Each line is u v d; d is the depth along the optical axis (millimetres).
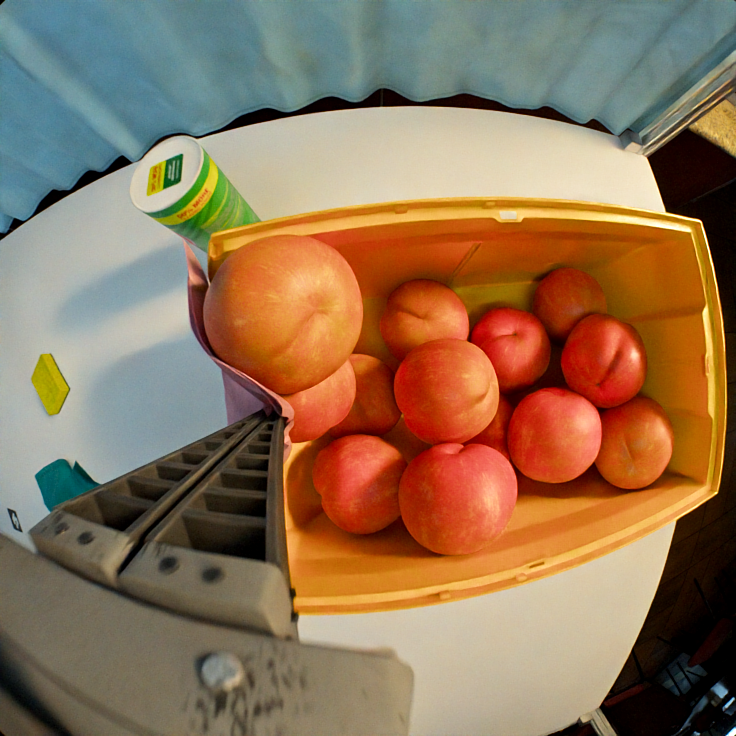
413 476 212
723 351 163
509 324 289
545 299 297
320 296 146
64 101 184
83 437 372
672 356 212
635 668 1229
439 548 194
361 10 204
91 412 371
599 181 358
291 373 149
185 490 85
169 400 369
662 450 195
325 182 363
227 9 173
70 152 287
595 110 319
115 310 368
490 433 278
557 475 227
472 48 263
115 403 370
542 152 359
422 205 168
